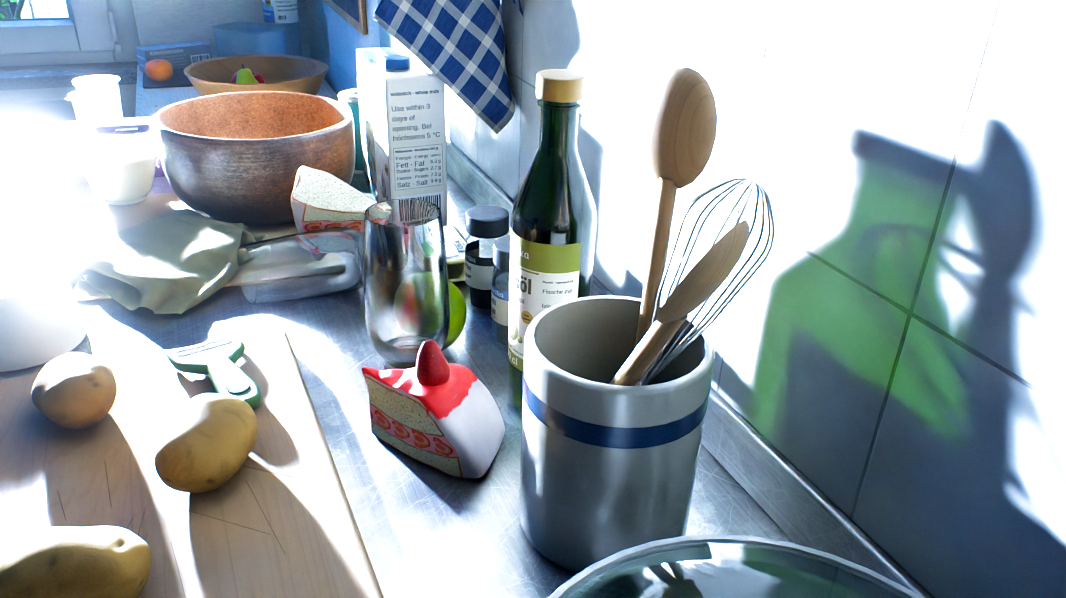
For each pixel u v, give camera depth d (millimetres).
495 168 1031
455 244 903
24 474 567
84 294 834
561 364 567
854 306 481
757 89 532
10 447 592
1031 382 381
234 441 558
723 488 611
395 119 912
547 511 519
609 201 753
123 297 832
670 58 621
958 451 427
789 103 506
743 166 558
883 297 459
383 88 900
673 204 511
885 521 485
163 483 564
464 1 877
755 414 591
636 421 465
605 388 457
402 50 1374
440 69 905
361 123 1123
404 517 571
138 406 641
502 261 729
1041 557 391
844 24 454
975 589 431
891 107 432
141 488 558
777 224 534
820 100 480
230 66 1851
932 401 438
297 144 946
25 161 1080
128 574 449
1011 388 392
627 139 703
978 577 428
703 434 651
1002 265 386
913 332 442
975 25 380
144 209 1041
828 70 471
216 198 954
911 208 431
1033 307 374
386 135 923
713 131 483
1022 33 359
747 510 591
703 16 574
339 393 702
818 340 515
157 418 629
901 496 470
